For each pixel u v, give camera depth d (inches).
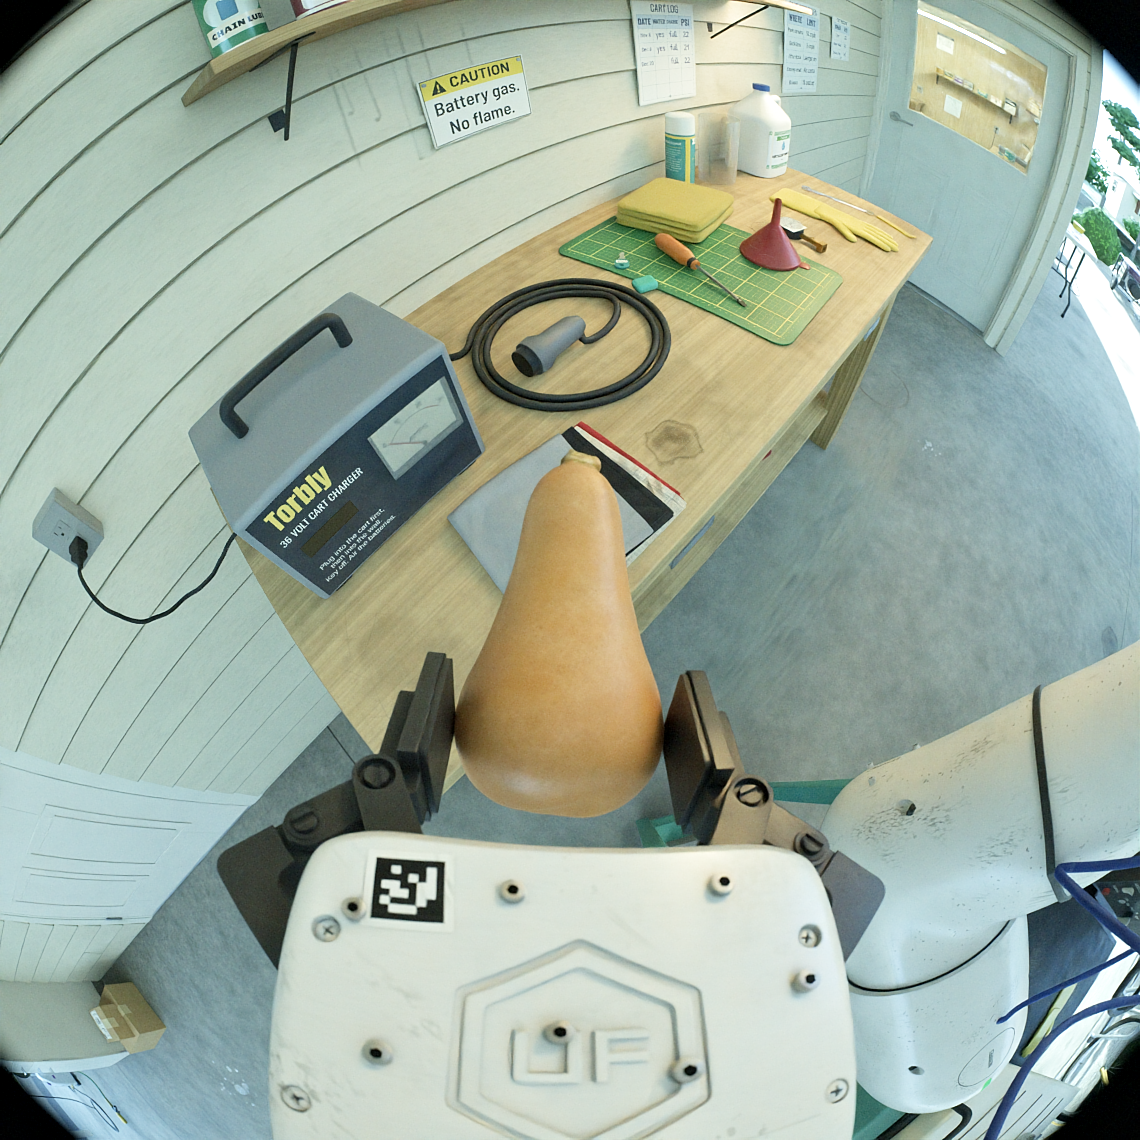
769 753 48.22
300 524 16.92
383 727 18.81
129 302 14.46
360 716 19.09
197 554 27.41
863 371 48.82
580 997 2.15
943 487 58.00
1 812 16.00
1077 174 21.51
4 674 15.80
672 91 27.01
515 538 20.88
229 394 14.86
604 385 24.61
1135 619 42.18
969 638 49.07
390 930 2.39
